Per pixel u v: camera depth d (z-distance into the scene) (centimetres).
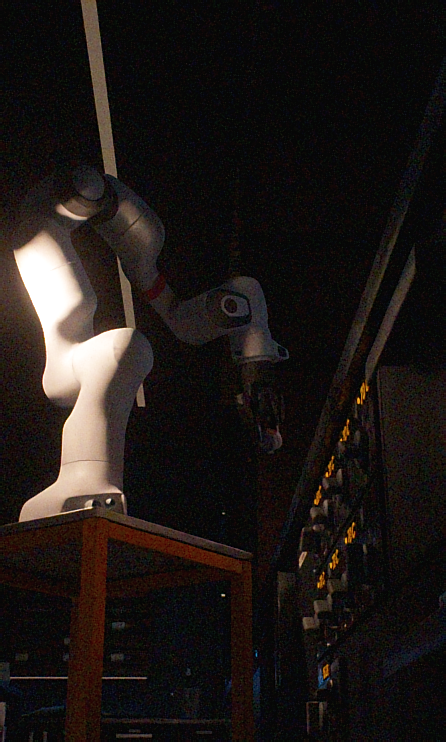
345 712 122.5
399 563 92.7
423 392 83.5
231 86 416.1
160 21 381.0
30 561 179.0
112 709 744.6
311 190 318.0
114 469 177.8
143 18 379.5
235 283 212.5
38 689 748.9
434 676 78.9
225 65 404.1
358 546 105.0
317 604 131.5
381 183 318.2
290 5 263.8
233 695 170.0
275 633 190.3
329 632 136.4
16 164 468.1
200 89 417.9
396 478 94.3
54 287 182.6
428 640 66.2
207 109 430.2
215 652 757.1
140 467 814.1
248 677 170.8
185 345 214.6
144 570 186.2
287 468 290.9
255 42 232.0
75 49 395.4
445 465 76.0
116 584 193.0
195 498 805.3
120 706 745.4
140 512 800.3
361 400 111.4
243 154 298.4
